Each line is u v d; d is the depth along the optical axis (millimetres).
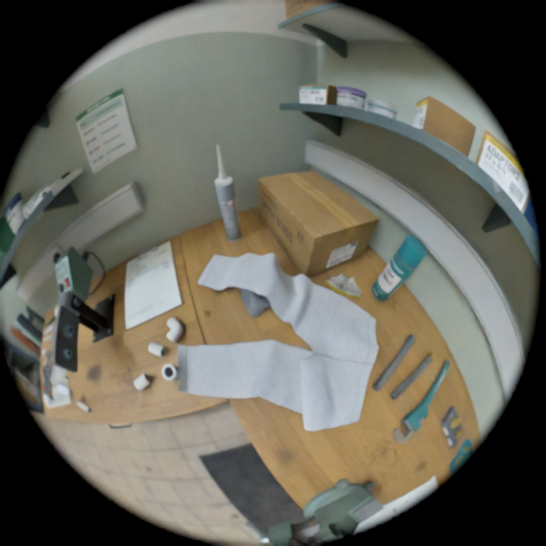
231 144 455
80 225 308
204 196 556
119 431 580
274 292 372
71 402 159
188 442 686
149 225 516
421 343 315
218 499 357
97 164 255
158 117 276
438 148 106
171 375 295
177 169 433
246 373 318
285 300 396
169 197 488
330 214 387
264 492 439
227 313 410
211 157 460
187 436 718
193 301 441
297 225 386
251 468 589
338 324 376
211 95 296
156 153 357
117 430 578
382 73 148
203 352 344
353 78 230
